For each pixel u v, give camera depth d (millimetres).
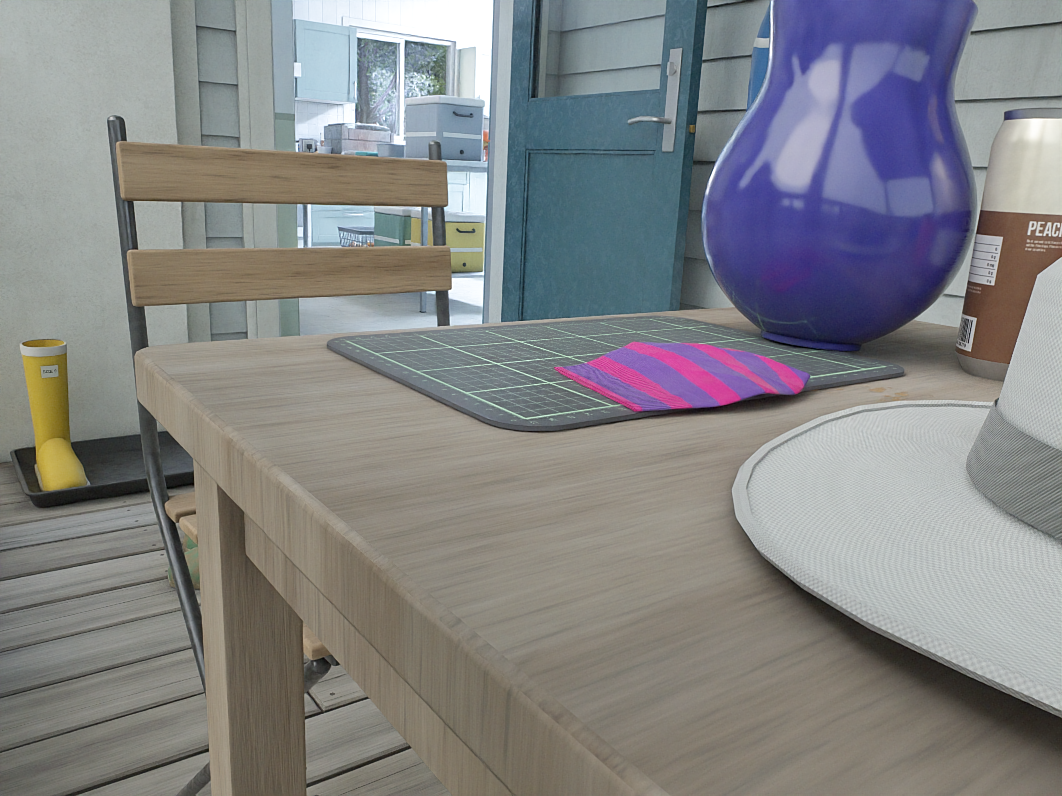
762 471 308
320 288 1045
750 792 154
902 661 200
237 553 483
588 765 165
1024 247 491
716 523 276
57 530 1949
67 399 2244
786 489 290
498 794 277
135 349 931
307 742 1275
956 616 198
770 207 520
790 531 255
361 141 6298
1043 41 1870
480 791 287
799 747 167
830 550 240
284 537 299
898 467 304
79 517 2025
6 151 2192
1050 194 481
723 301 2683
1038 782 161
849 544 244
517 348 526
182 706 1343
